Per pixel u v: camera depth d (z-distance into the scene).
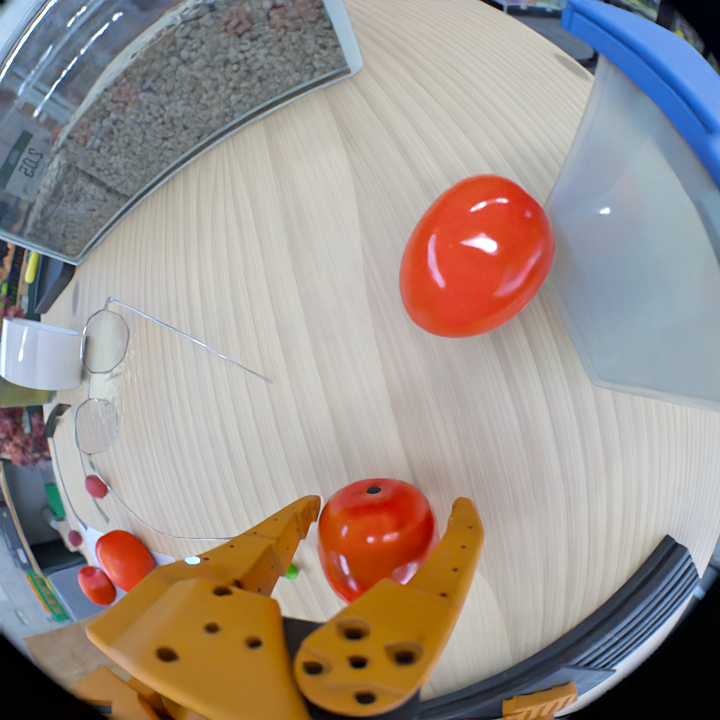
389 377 0.121
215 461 0.140
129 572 0.112
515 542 0.088
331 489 0.120
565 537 0.079
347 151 0.148
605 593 0.052
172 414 0.155
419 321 0.096
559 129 0.111
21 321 0.154
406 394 0.118
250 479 0.132
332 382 0.129
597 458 0.083
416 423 0.114
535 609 0.070
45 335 0.141
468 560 0.050
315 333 0.135
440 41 0.147
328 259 0.140
